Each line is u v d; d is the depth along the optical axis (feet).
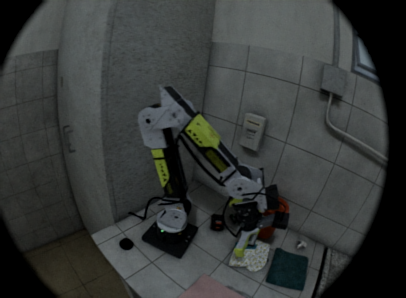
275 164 1.977
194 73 2.114
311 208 1.724
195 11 1.717
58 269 2.881
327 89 1.297
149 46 1.504
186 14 1.647
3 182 2.254
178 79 1.953
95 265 3.470
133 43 1.369
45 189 3.275
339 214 1.454
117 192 1.821
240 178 1.227
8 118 2.160
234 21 1.837
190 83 2.126
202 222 2.054
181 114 1.183
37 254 2.945
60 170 3.539
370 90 1.003
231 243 1.772
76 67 1.731
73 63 1.814
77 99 1.842
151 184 2.215
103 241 1.558
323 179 1.585
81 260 3.454
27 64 2.158
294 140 1.763
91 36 1.323
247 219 1.356
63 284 2.546
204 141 1.201
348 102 1.236
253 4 1.597
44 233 3.357
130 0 1.136
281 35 1.536
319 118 1.513
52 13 2.067
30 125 2.654
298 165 1.780
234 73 2.057
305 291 1.046
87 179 2.249
